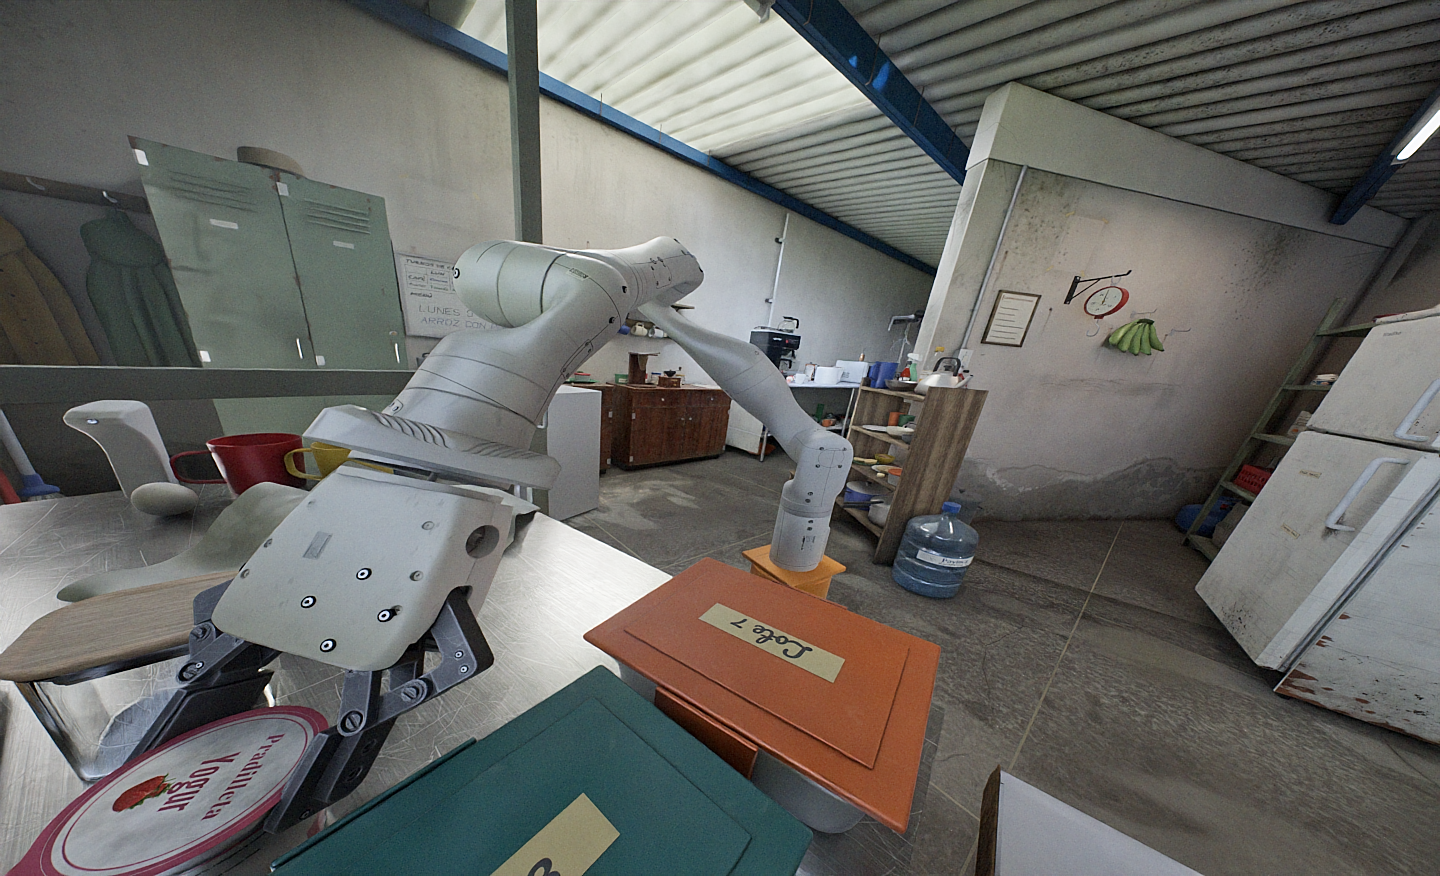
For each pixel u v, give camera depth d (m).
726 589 0.299
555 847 0.139
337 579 0.177
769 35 1.614
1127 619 1.603
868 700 0.211
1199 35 1.329
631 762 0.169
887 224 3.805
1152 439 2.564
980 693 1.167
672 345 3.238
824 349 4.546
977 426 2.267
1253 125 1.728
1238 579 1.466
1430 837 0.875
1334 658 1.154
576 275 0.242
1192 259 2.122
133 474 0.467
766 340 3.440
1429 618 1.048
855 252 4.292
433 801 0.150
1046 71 1.599
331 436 0.147
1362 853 0.833
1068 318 2.115
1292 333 2.450
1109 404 2.388
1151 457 2.624
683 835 0.145
